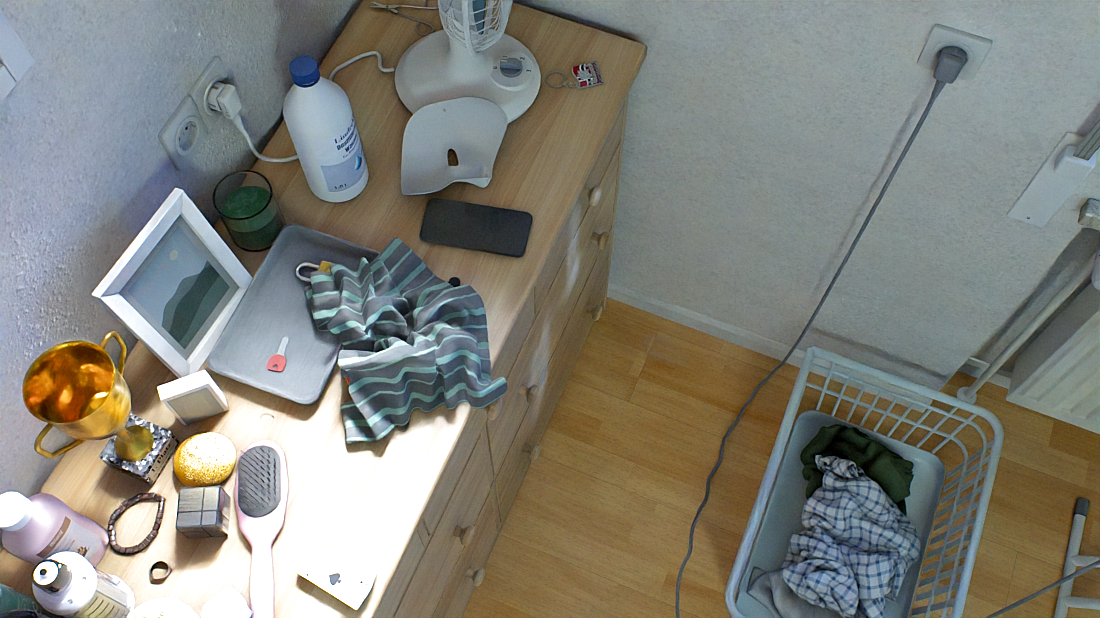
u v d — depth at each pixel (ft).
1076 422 7.085
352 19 5.461
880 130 5.363
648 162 6.408
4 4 3.311
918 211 5.788
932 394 6.818
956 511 7.304
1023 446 7.517
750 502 7.333
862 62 5.015
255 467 4.298
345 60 5.340
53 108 3.690
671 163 6.322
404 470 4.366
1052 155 5.003
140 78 4.093
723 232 6.735
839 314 7.020
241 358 4.577
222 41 4.539
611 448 7.510
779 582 6.909
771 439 7.541
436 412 4.482
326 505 4.299
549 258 5.261
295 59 4.293
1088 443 7.526
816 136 5.596
